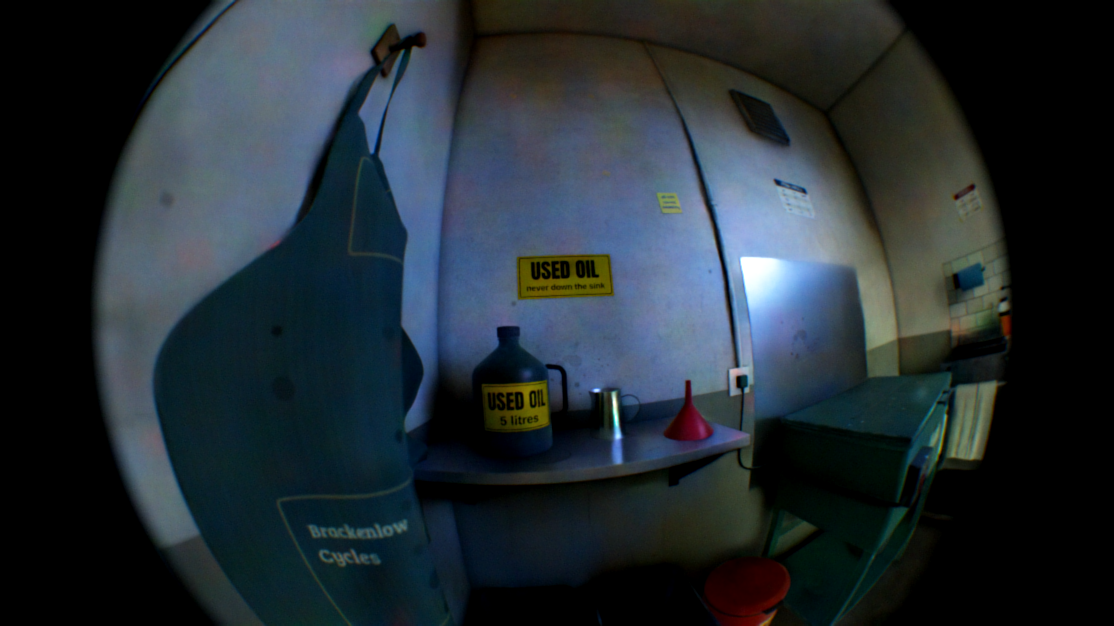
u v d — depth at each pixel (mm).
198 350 95
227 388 119
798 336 782
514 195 808
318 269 205
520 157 831
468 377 724
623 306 771
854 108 777
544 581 628
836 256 858
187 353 83
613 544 660
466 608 518
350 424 192
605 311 766
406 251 551
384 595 155
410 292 572
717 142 895
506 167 823
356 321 216
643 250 799
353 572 152
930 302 547
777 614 384
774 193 876
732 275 804
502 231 789
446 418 702
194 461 64
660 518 677
